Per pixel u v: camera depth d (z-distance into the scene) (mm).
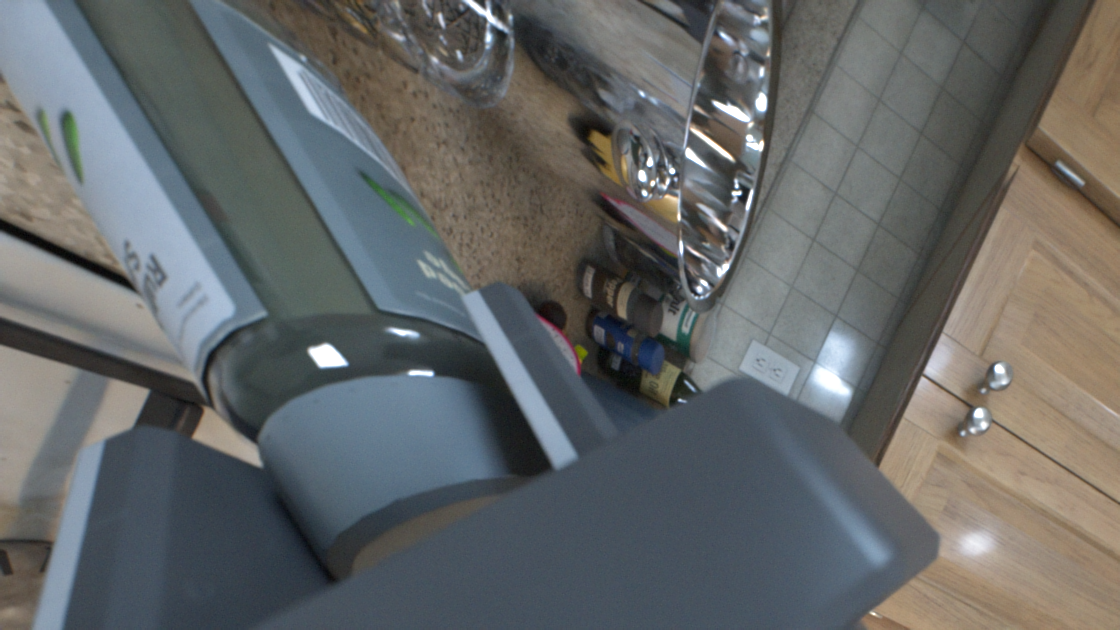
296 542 55
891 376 548
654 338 570
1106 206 441
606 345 498
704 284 374
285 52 59
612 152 229
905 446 407
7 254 143
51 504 182
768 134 329
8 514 172
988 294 410
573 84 227
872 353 712
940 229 716
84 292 160
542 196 347
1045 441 436
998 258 408
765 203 657
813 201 671
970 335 410
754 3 249
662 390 554
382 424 50
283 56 58
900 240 704
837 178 675
